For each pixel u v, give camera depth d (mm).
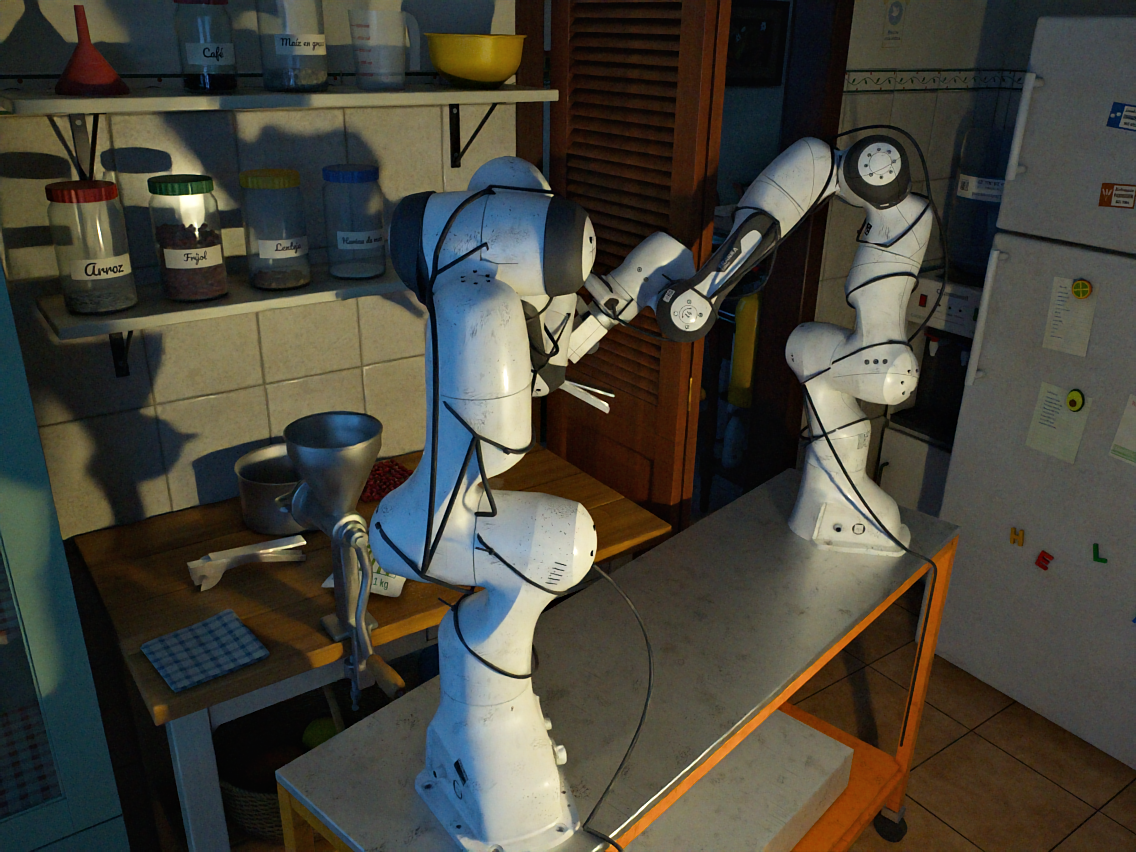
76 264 1432
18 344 1216
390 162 1840
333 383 1926
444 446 972
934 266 3031
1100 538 2243
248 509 1728
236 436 1842
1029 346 2283
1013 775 2334
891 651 2793
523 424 982
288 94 1487
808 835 1861
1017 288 2276
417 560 1029
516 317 937
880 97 2610
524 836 1088
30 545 1307
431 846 1086
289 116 1699
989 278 2265
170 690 1328
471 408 943
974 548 2530
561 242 952
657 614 1528
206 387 1775
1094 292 2131
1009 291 2294
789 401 2819
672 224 1778
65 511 1700
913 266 1608
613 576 1630
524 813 1080
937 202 2926
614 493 1923
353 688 1519
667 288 1635
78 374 1636
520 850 1072
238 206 1699
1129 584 2210
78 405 1653
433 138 1876
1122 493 2178
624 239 1903
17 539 1295
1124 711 2287
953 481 2538
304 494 1433
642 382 1963
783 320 2772
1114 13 2614
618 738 1259
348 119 1764
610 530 1781
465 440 959
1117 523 2202
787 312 2753
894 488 3100
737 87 6284
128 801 1970
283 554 1646
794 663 1417
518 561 1018
